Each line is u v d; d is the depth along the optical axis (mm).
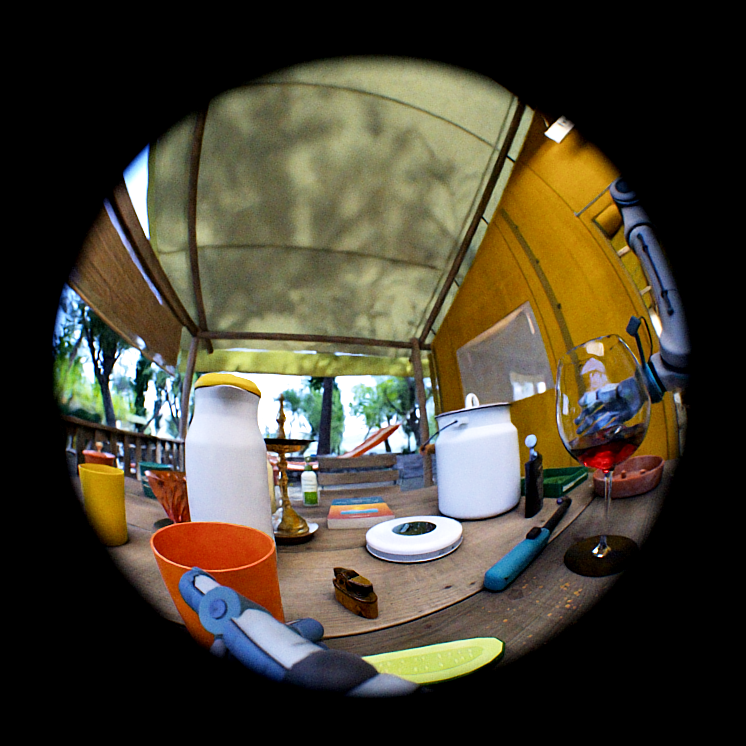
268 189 1363
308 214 1638
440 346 2740
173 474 292
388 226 1875
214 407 212
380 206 1701
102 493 104
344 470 6082
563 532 175
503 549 198
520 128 983
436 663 52
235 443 207
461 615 102
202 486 174
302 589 157
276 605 72
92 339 2275
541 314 1380
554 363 1284
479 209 1760
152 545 51
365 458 1217
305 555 244
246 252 1772
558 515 201
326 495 1089
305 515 449
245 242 1688
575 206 852
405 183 1549
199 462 182
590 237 828
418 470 5856
